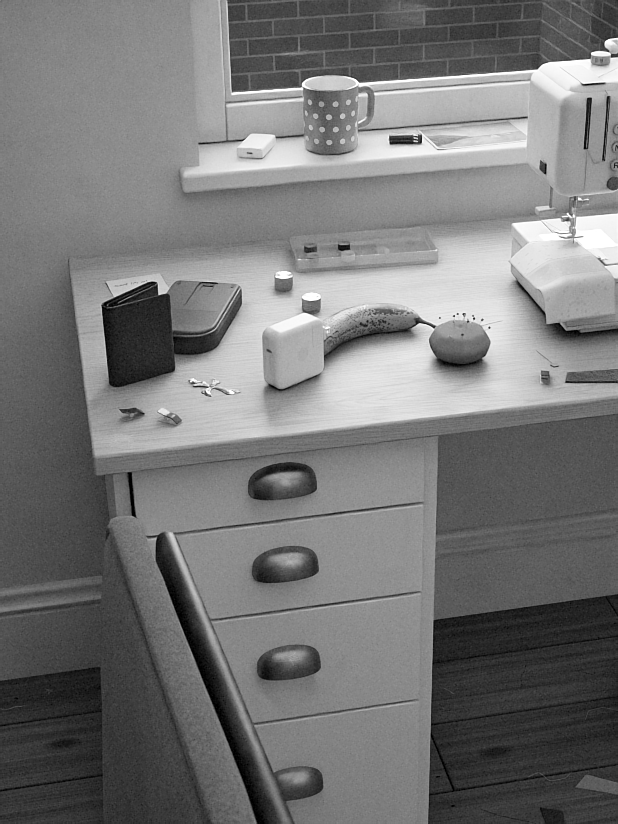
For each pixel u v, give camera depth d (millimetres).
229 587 1659
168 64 1931
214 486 1590
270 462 1590
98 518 2248
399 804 1880
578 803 2061
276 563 1636
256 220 2064
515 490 2385
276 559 1637
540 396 1606
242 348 1732
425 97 2132
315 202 2069
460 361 1664
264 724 1770
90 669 2355
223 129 2093
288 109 2098
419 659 1769
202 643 1001
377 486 1634
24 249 2015
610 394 1607
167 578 1090
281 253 2002
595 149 1688
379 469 1623
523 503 2401
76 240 2024
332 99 1995
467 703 2260
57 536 2249
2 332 2067
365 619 1722
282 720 1775
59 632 2312
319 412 1583
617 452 2390
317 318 1631
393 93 2121
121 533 1090
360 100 2114
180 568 1081
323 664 1742
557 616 2458
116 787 1105
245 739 910
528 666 2339
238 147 2029
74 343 2098
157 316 1636
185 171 1988
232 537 1627
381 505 1647
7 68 1891
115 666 1058
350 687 1768
